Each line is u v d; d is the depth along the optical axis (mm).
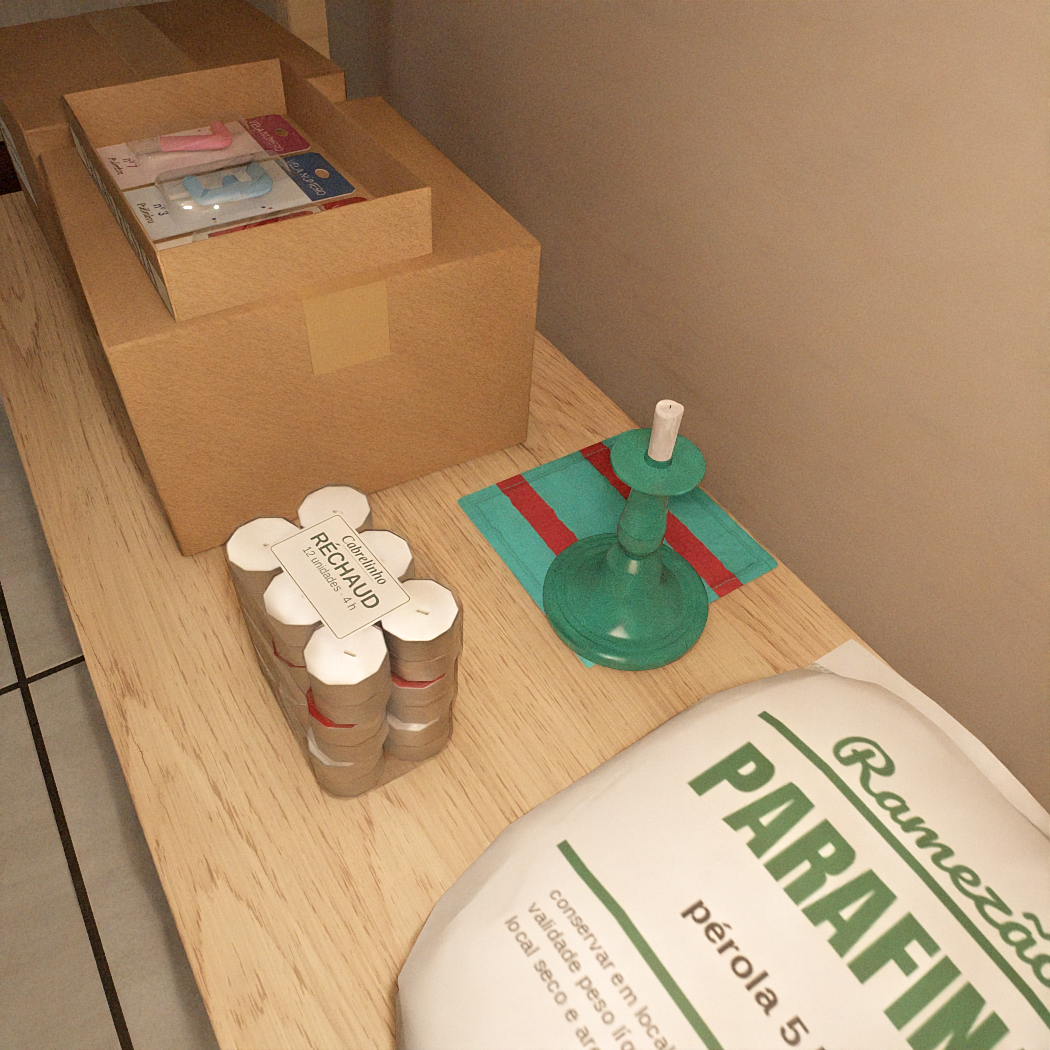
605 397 650
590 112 631
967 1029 251
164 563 517
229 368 444
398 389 514
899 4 398
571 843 299
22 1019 548
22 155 642
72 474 565
